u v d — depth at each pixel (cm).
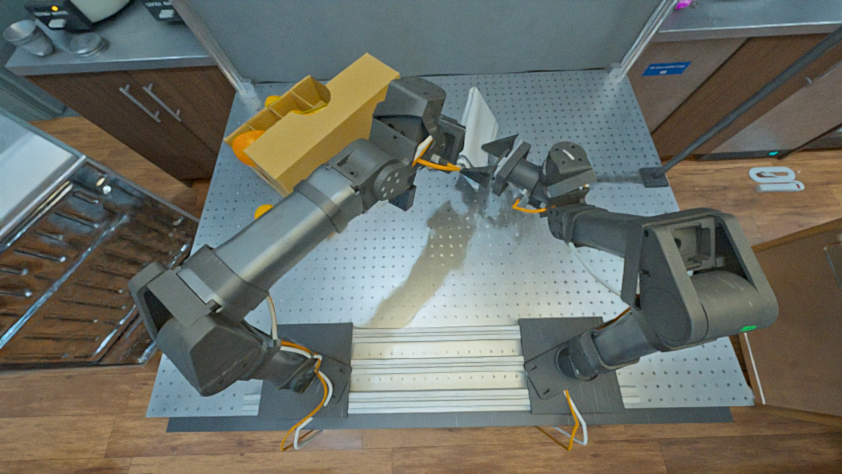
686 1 106.1
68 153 91.5
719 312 27.5
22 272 94.3
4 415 146.7
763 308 27.6
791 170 183.3
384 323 70.2
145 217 120.0
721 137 163.7
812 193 178.1
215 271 25.1
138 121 137.2
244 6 78.4
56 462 138.7
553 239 76.8
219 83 119.8
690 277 30.6
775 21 105.4
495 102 94.4
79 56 107.8
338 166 32.5
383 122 37.4
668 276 29.1
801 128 160.7
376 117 37.5
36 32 104.9
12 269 92.1
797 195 177.9
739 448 132.9
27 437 142.8
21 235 90.1
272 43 87.9
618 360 43.0
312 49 90.6
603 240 40.4
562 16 83.1
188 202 188.7
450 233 78.2
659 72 124.0
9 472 137.8
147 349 148.9
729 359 65.2
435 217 80.1
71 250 102.7
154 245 128.9
